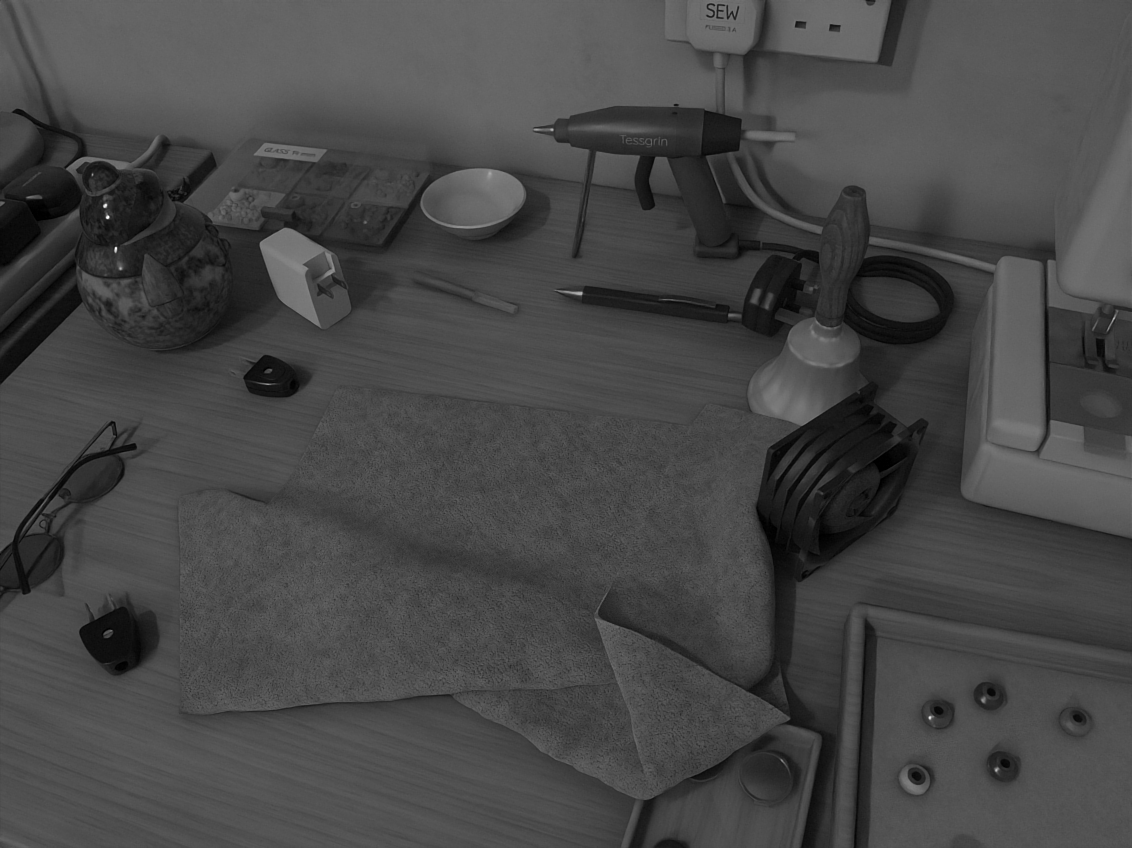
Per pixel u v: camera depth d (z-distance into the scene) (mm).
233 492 547
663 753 403
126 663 474
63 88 873
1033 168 648
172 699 464
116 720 456
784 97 667
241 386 619
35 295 688
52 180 707
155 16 780
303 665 462
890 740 428
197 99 834
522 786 428
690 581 493
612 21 664
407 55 736
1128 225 407
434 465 561
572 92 716
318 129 818
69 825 421
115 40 812
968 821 401
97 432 571
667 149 628
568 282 682
